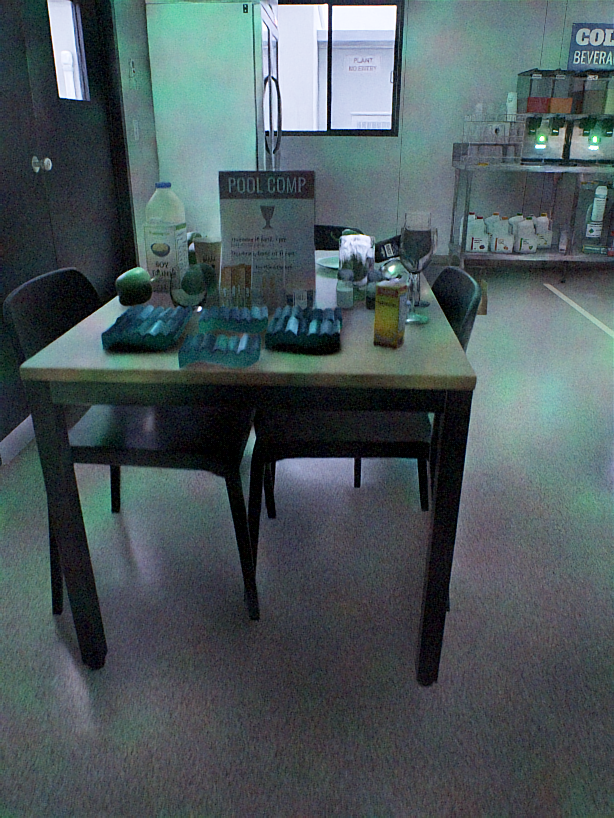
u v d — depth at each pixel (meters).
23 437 2.454
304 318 1.247
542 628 1.512
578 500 2.044
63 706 1.300
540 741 1.224
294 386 1.080
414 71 5.012
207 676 1.379
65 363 1.100
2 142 2.349
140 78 3.730
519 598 1.612
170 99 3.809
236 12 3.596
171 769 1.171
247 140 3.887
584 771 1.162
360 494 2.081
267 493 1.908
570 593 1.627
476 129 5.167
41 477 2.178
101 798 1.115
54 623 1.525
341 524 1.922
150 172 3.993
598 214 4.856
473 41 4.899
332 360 1.114
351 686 1.354
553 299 4.533
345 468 2.242
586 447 2.390
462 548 1.809
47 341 1.482
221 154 3.929
